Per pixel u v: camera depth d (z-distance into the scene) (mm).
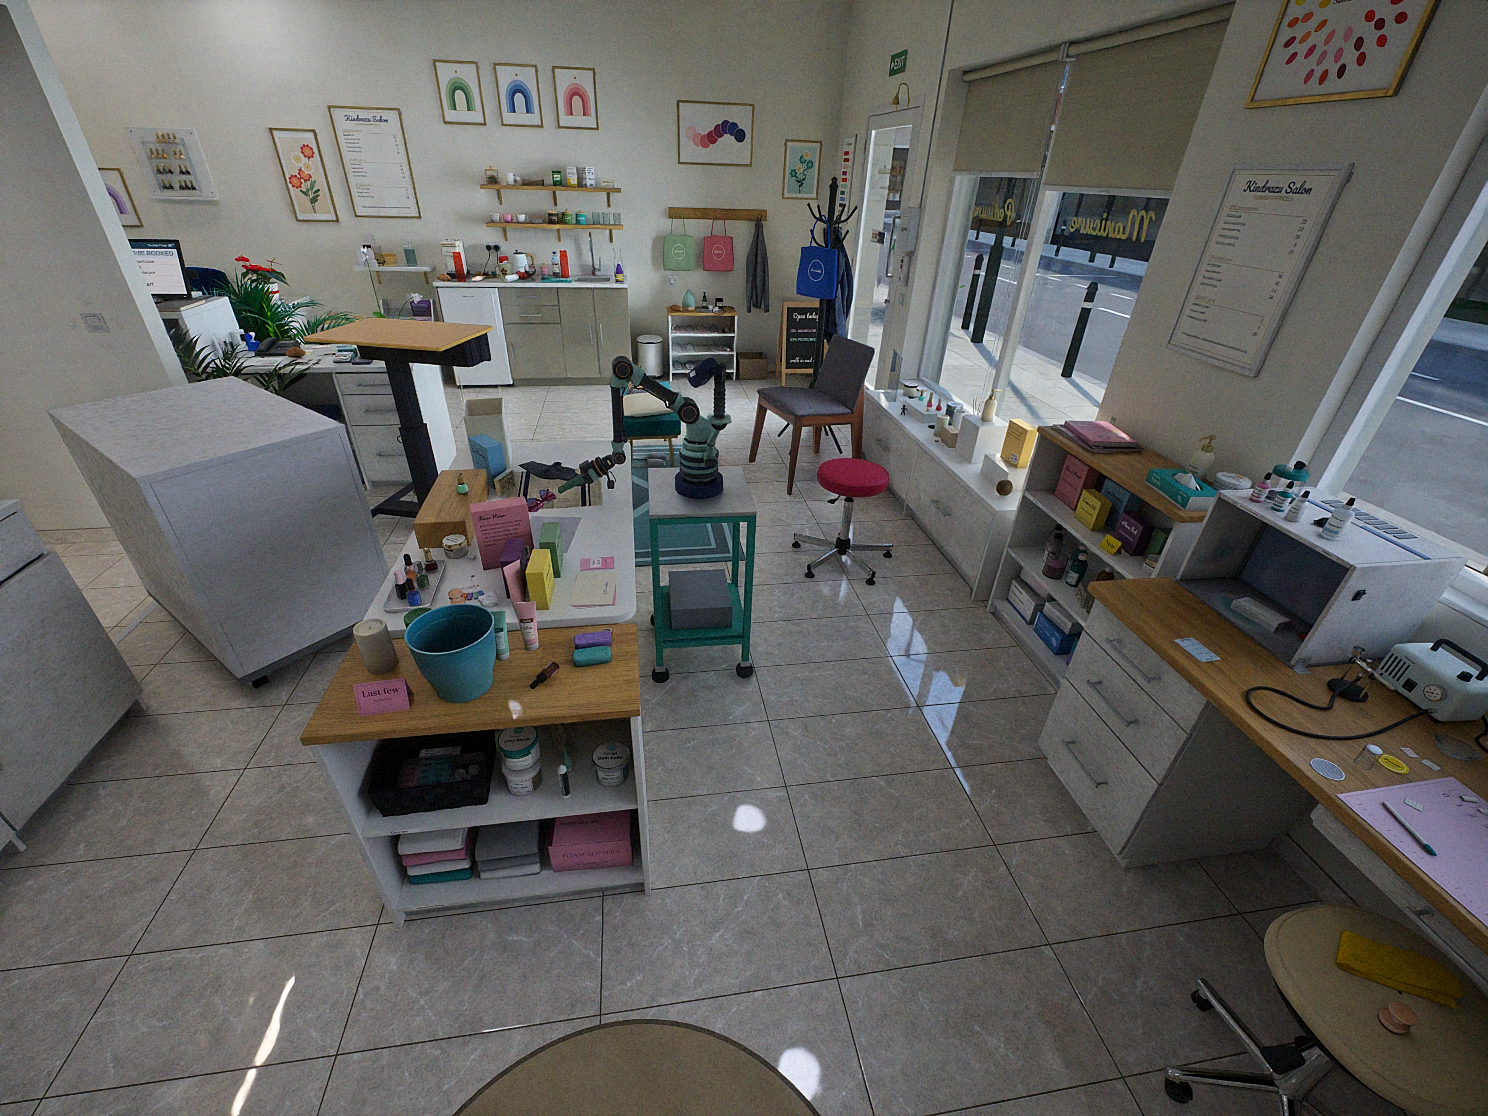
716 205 5730
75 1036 1475
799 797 2112
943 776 2205
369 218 5381
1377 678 1426
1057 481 2706
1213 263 2082
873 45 4736
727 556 3405
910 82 4178
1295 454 1875
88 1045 1461
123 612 2841
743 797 2106
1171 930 1770
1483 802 1233
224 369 3169
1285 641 1640
